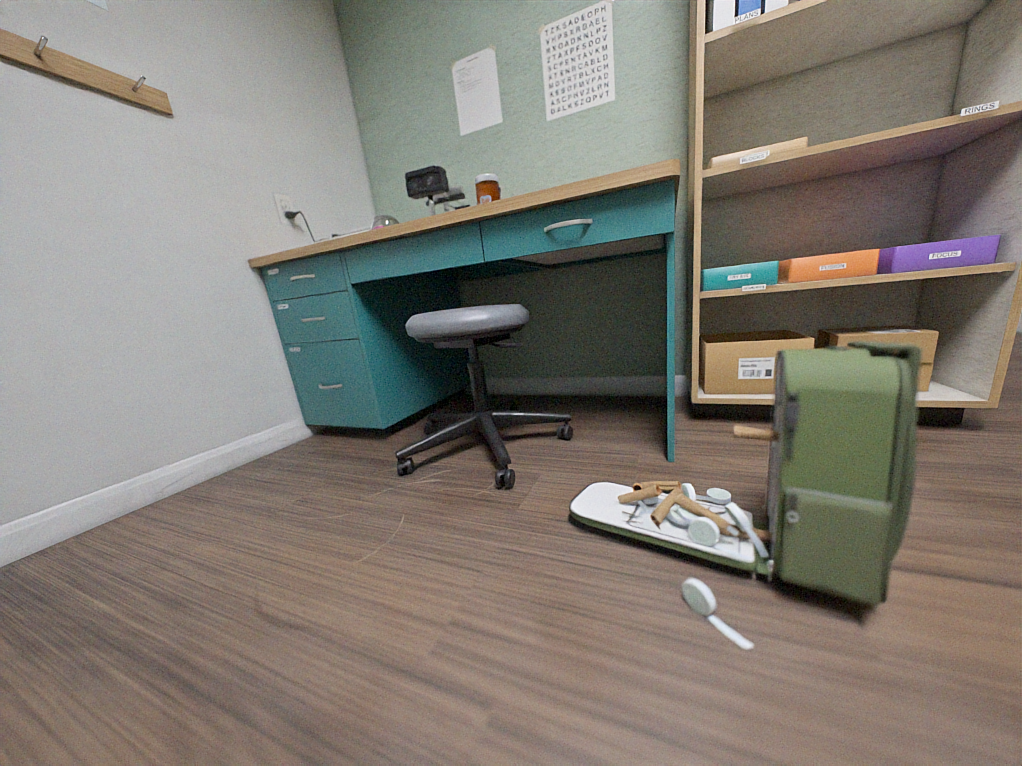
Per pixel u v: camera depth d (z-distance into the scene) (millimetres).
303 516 862
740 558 542
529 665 454
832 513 450
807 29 898
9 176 805
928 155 1006
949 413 978
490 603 554
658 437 1099
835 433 453
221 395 1186
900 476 426
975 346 918
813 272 977
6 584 724
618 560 615
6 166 801
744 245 1255
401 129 1639
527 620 518
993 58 864
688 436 1084
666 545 598
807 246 1190
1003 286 841
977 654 413
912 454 435
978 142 907
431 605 562
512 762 360
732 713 381
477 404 1120
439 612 547
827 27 899
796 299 1242
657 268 1394
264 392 1313
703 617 494
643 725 379
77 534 888
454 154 1576
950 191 996
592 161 1377
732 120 1174
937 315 1046
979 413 1031
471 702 418
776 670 418
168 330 1061
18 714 460
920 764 328
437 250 995
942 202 1025
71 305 888
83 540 859
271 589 633
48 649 555
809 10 834
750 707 385
